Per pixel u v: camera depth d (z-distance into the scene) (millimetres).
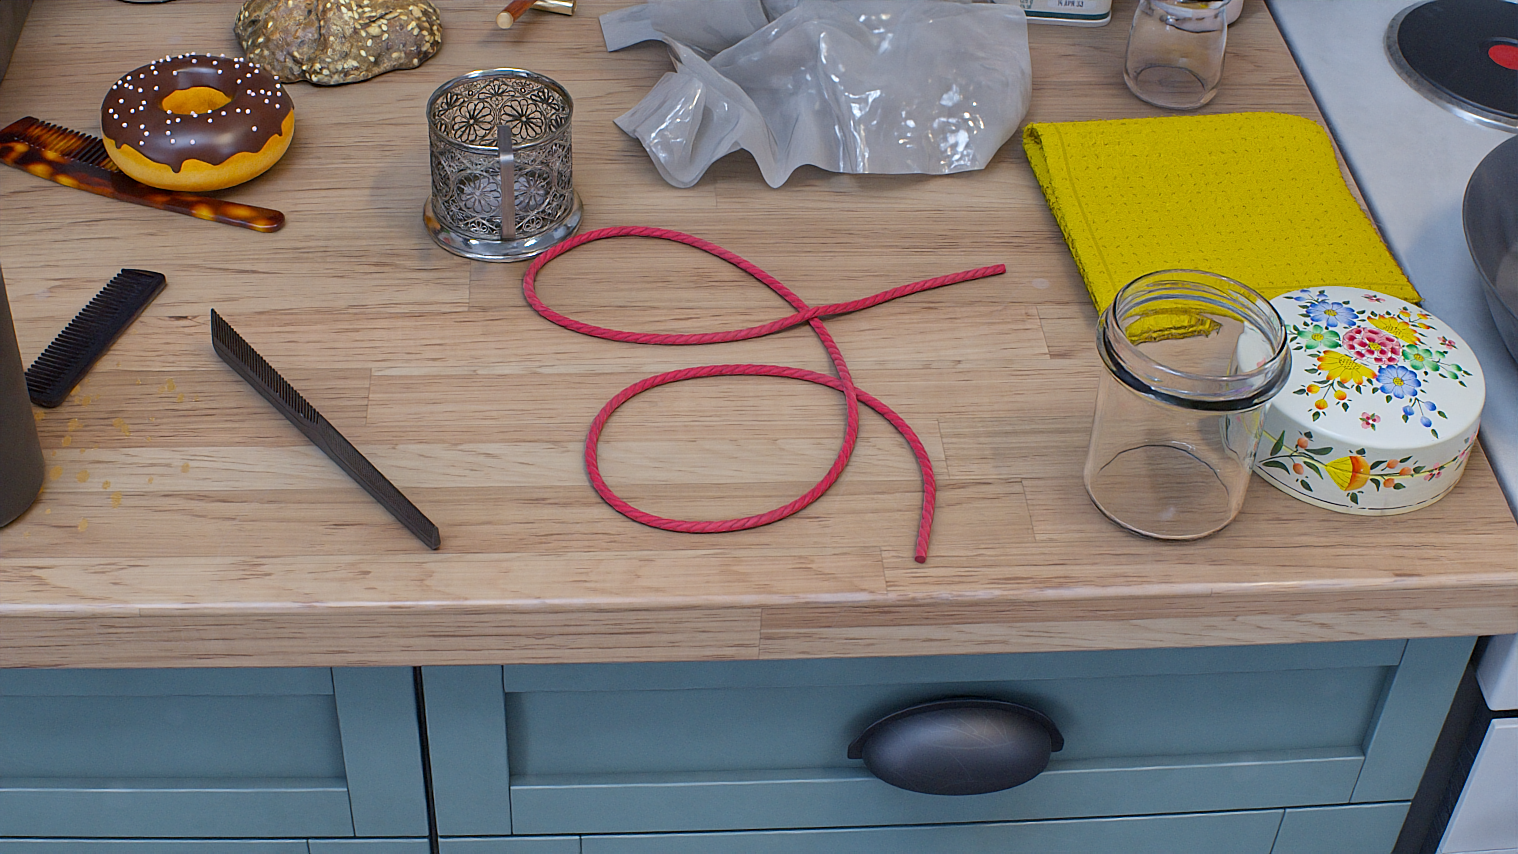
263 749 1002
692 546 936
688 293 1071
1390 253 1108
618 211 1121
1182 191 1131
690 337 1038
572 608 910
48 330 1031
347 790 1014
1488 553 950
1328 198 1134
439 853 1049
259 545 926
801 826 1052
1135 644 949
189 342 1028
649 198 1131
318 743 1001
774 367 1023
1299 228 1109
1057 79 1238
